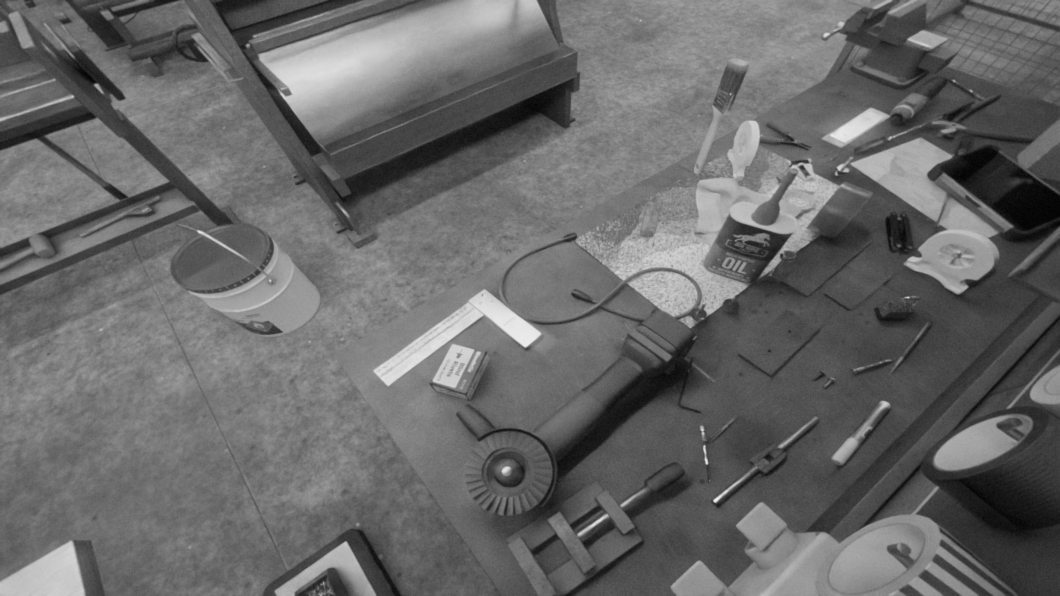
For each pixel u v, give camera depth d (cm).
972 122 108.8
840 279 84.6
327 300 191.6
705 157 96.6
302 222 218.6
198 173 243.0
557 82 206.5
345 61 173.6
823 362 75.3
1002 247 87.2
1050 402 38.7
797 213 92.0
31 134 148.0
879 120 110.2
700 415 71.1
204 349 180.4
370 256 204.5
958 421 62.3
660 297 83.5
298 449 156.1
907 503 54.1
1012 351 67.8
